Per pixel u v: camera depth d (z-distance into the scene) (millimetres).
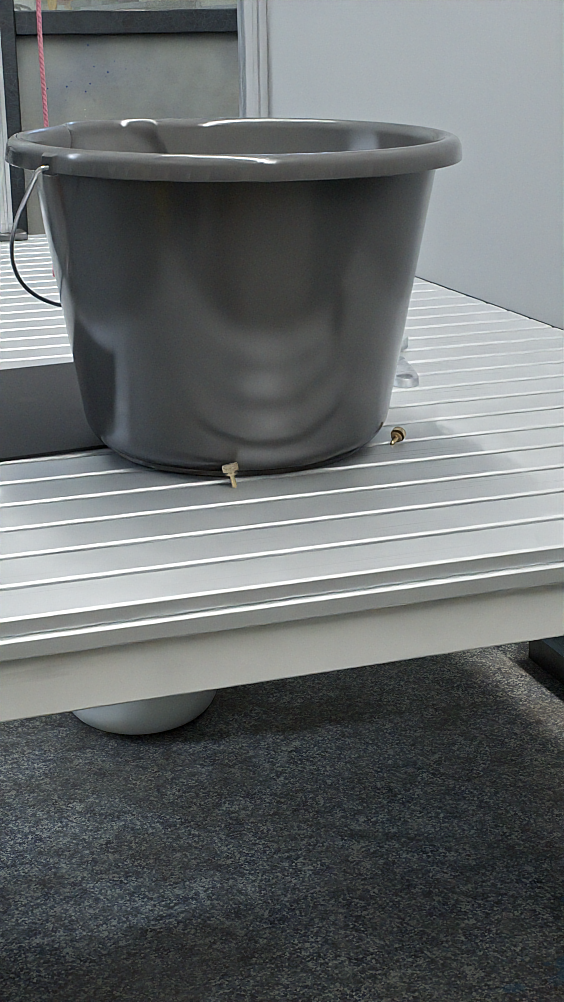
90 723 2378
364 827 2110
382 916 1898
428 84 1914
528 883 1967
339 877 1987
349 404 1119
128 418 1116
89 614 875
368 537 988
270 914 1906
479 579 951
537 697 2510
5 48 3166
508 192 1739
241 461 1105
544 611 986
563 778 2239
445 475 1122
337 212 1034
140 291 1057
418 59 1934
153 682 908
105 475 1134
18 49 3200
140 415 1107
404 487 1094
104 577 931
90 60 3255
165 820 2136
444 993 1745
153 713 2340
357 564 939
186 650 909
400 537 991
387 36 2020
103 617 879
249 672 927
